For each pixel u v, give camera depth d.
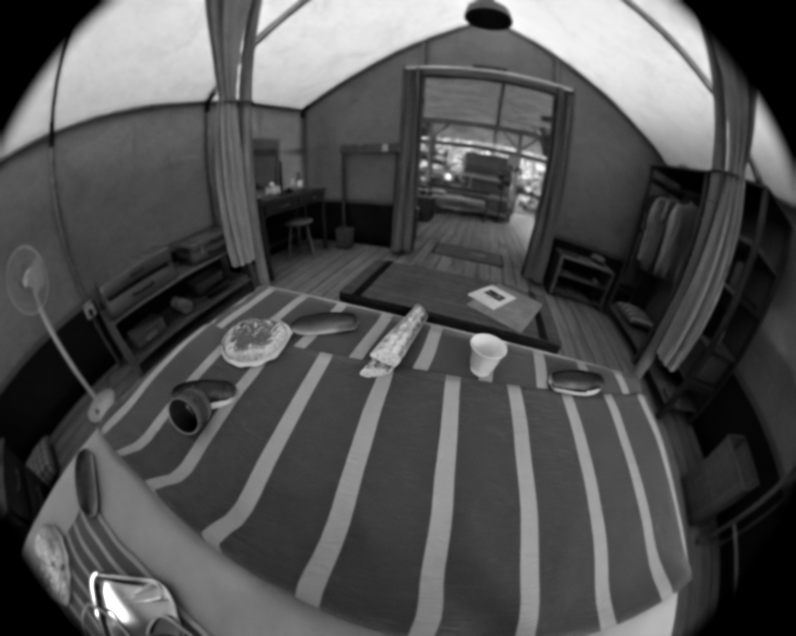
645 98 0.662
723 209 0.182
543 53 1.092
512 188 4.749
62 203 0.423
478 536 0.287
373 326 0.725
